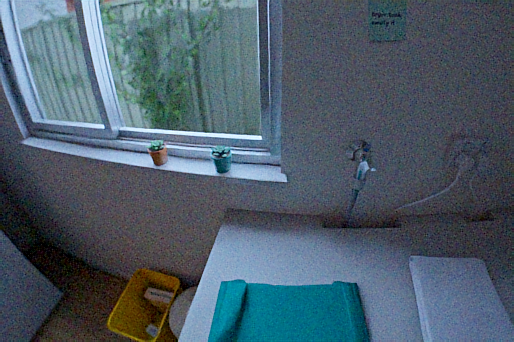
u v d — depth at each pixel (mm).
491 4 304
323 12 371
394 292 355
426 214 537
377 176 501
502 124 397
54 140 672
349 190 530
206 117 2380
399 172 489
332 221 585
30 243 1120
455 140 415
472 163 392
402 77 397
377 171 495
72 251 1106
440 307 291
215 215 638
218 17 1902
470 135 422
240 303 338
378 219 564
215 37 1996
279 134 527
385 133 452
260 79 511
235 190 579
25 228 1106
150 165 559
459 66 367
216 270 429
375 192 523
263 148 589
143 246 822
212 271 426
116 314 657
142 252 853
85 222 846
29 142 649
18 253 669
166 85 2163
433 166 470
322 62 410
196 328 310
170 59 2131
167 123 2463
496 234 422
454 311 276
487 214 504
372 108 433
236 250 480
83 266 1091
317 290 376
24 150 707
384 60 390
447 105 404
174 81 2102
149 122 2525
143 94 2371
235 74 2132
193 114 2362
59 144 646
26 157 726
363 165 422
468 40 343
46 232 1083
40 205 905
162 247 792
